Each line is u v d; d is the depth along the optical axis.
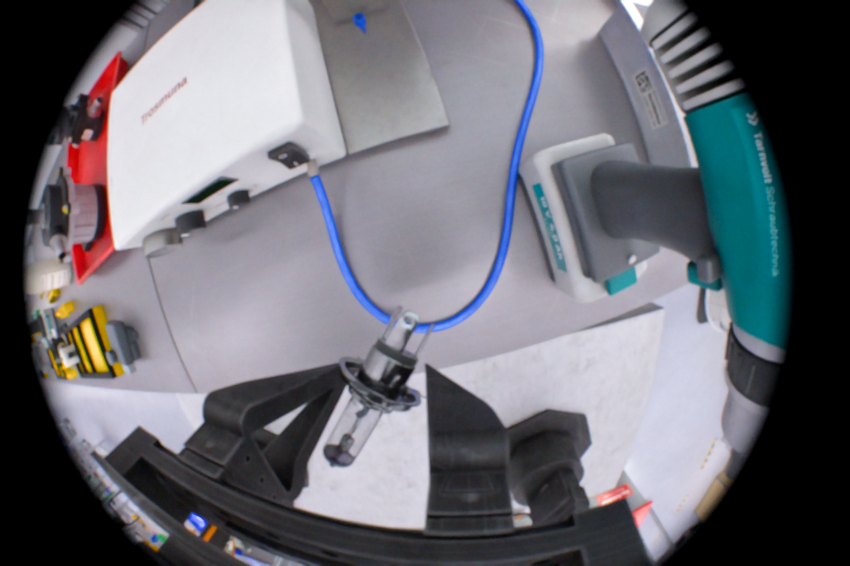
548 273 0.234
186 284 0.276
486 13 0.191
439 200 0.233
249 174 0.177
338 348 0.266
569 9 0.175
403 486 0.430
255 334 0.275
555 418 0.366
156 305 0.290
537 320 0.243
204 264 0.267
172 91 0.135
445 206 0.233
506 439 0.055
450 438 0.058
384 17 0.190
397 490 0.434
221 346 0.285
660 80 0.128
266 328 0.272
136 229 0.162
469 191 0.229
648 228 0.103
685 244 0.078
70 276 0.322
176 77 0.133
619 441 0.376
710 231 0.061
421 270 0.245
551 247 0.207
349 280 0.244
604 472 0.393
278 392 0.083
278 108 0.134
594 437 0.378
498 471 0.053
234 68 0.130
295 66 0.134
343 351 0.266
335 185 0.238
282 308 0.265
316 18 0.194
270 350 0.276
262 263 0.259
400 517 0.455
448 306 0.248
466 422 0.064
